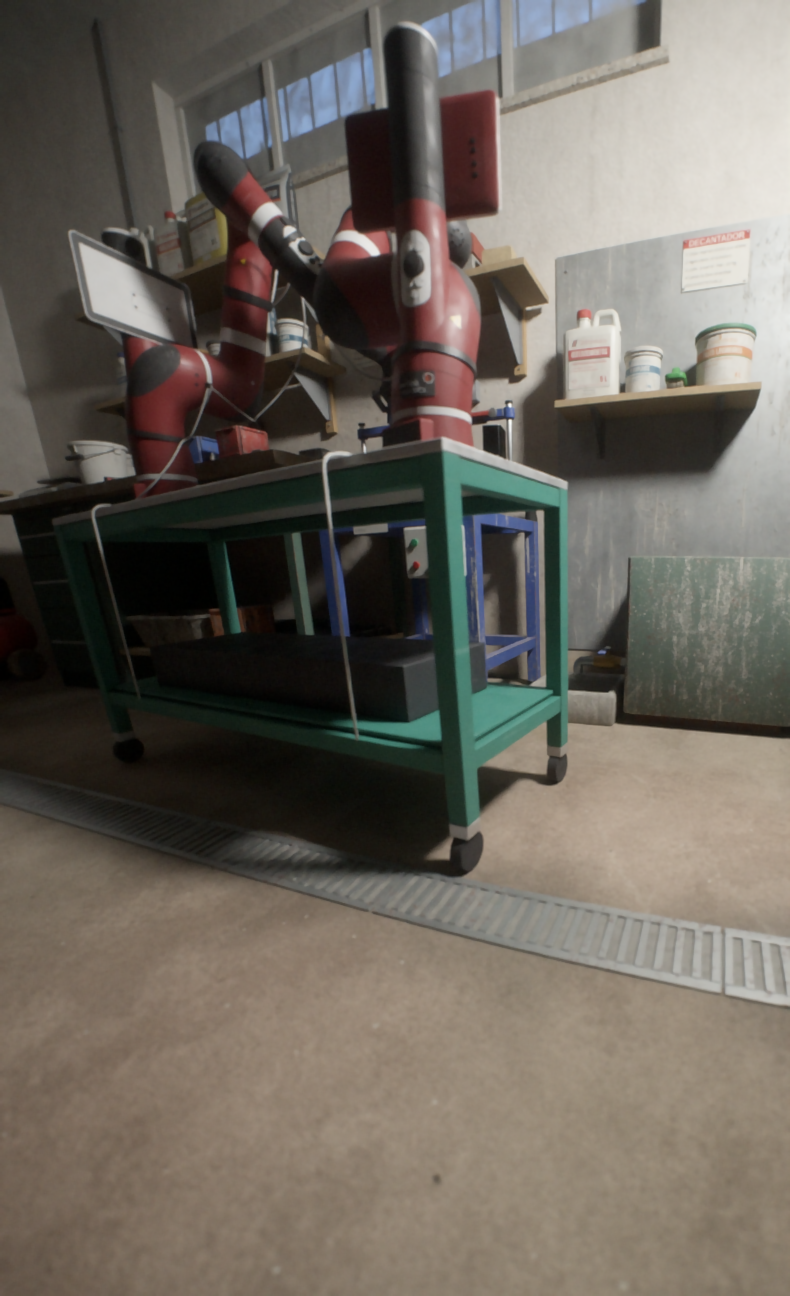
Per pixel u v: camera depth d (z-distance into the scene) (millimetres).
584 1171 385
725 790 1072
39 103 1977
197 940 642
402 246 685
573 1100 443
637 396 1477
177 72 1766
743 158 1337
